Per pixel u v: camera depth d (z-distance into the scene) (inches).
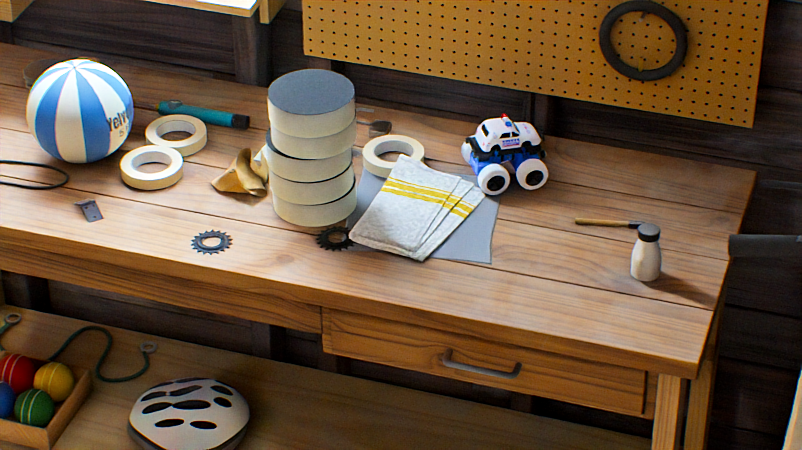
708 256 138.95
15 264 145.79
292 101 137.69
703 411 157.85
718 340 156.16
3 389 165.48
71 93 143.57
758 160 152.06
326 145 138.18
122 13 163.72
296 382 171.52
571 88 148.39
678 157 154.33
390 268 137.95
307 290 136.50
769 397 165.15
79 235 141.43
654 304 134.39
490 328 133.15
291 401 169.43
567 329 132.18
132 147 150.94
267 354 175.75
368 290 135.87
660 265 138.03
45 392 165.45
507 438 165.35
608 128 154.76
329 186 140.39
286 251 139.68
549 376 134.99
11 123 153.88
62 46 167.98
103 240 140.91
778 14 144.29
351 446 164.64
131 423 163.48
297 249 139.87
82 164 149.01
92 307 184.89
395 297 135.19
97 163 149.11
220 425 161.87
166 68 165.59
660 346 130.63
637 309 133.94
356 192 144.08
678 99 145.93
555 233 141.28
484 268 137.89
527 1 145.22
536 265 138.12
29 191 146.09
